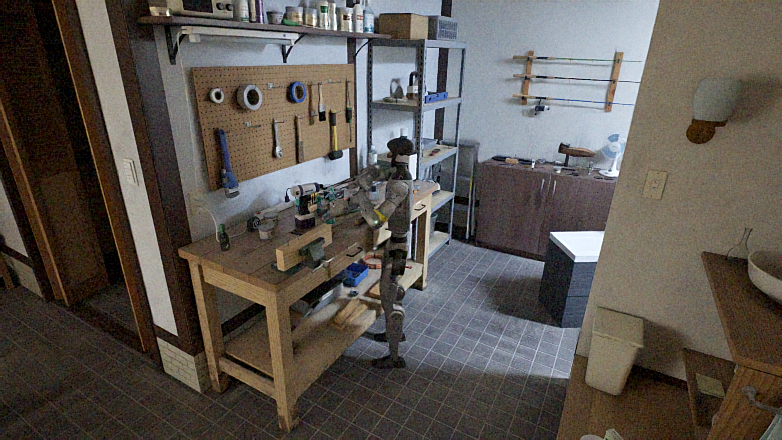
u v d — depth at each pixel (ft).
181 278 6.329
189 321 6.622
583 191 10.664
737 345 3.751
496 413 6.891
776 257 4.735
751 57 4.732
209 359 6.979
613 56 10.548
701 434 4.699
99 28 5.243
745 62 4.771
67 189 9.073
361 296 8.719
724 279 4.869
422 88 9.063
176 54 5.491
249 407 6.913
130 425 6.541
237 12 5.841
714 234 5.465
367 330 8.882
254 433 6.446
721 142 5.117
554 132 11.840
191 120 5.953
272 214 7.017
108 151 6.022
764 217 5.144
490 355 8.216
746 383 3.668
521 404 7.078
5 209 9.141
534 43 11.358
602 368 6.082
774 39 4.591
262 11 6.089
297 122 7.687
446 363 7.981
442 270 11.397
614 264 6.226
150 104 5.381
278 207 7.601
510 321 9.271
